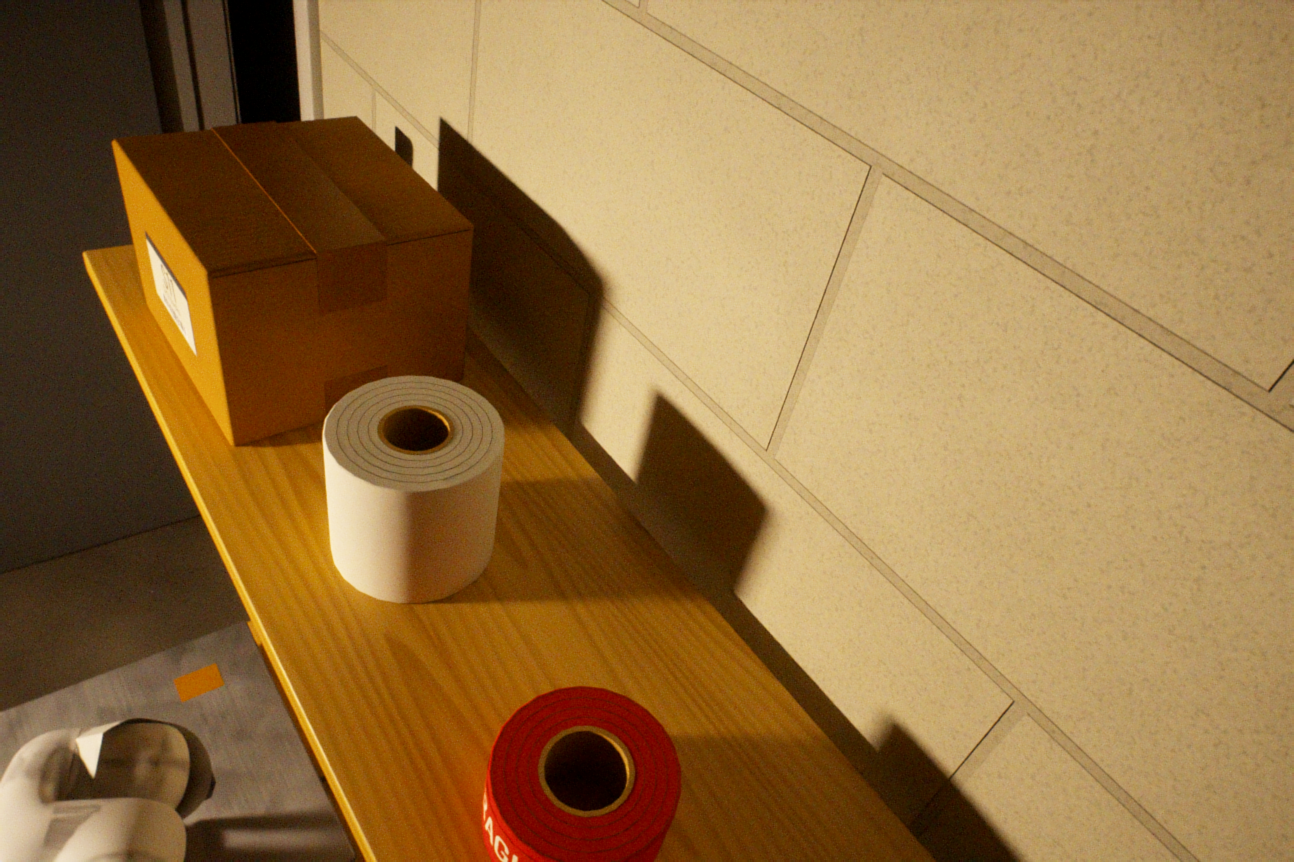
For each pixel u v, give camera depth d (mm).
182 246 562
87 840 584
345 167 674
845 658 554
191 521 2400
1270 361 319
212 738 1010
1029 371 398
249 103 2358
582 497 667
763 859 483
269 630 529
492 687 531
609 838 423
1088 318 369
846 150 444
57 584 2175
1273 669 348
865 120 430
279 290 578
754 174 500
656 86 545
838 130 445
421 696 517
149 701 1028
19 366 1873
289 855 932
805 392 517
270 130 695
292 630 533
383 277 624
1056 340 383
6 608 2101
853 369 482
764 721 550
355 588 565
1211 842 390
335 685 511
